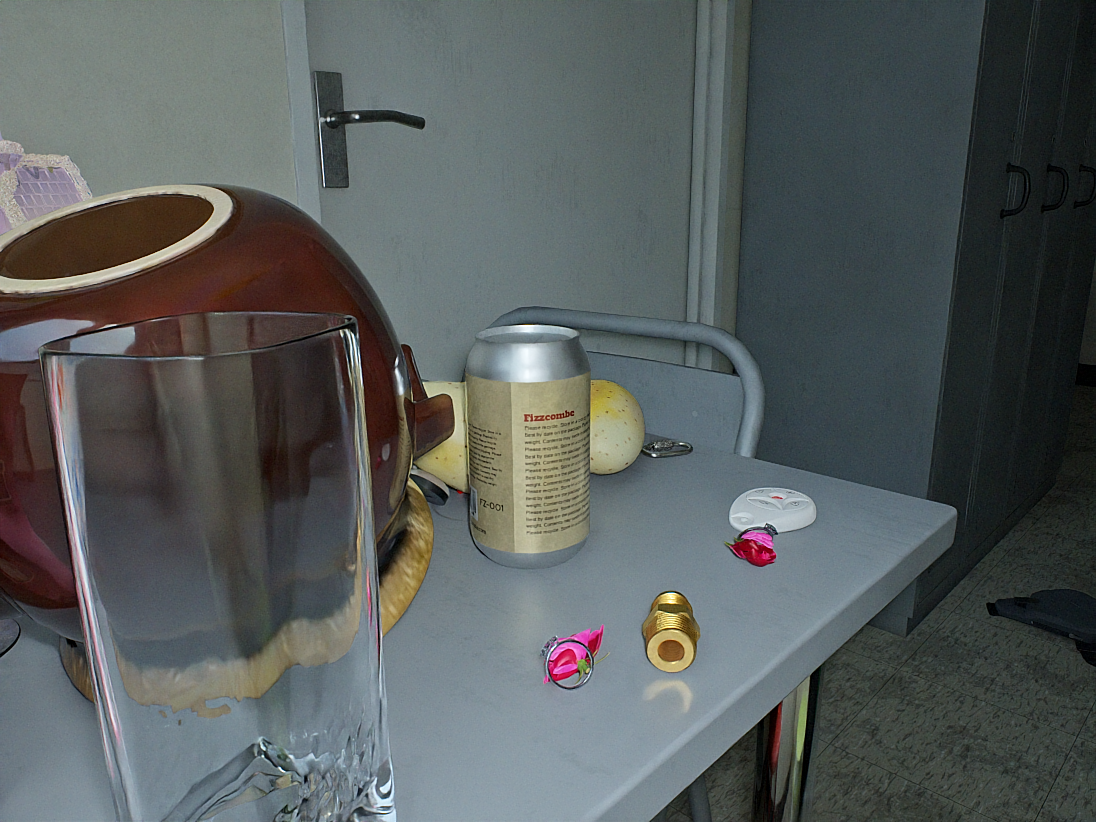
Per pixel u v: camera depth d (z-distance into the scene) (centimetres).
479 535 44.6
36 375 24.2
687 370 90.8
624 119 158.1
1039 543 219.7
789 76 168.4
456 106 128.8
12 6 80.6
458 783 28.8
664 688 34.0
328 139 113.4
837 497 53.9
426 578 43.5
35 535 25.5
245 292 26.5
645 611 40.0
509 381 41.1
